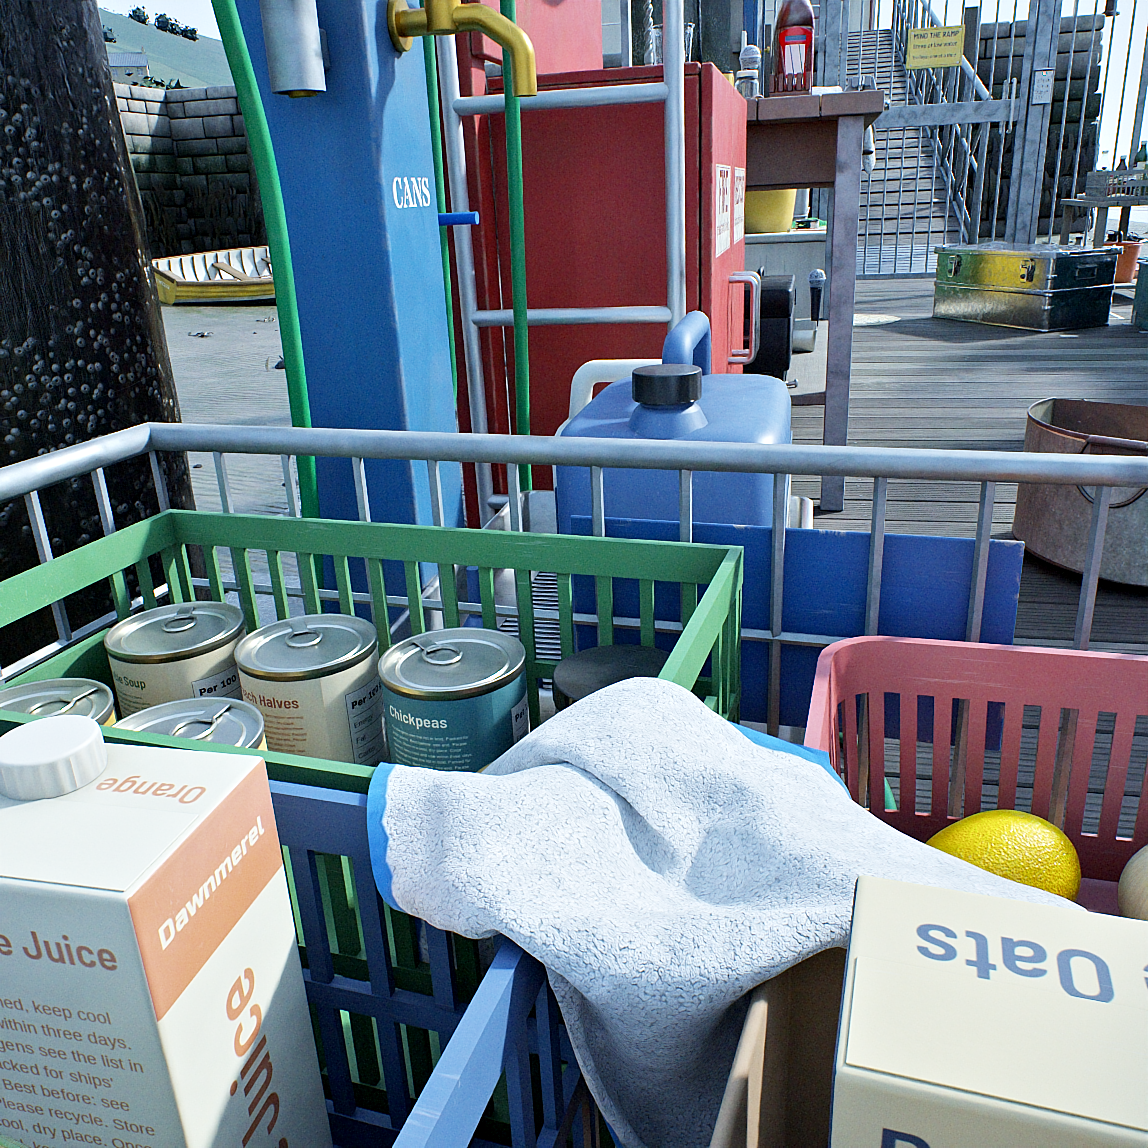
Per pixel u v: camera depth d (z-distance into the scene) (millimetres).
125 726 463
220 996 252
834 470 503
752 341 1641
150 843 233
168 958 230
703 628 428
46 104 856
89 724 267
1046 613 1677
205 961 245
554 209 1365
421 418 988
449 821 286
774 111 1971
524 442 554
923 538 515
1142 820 479
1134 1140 153
